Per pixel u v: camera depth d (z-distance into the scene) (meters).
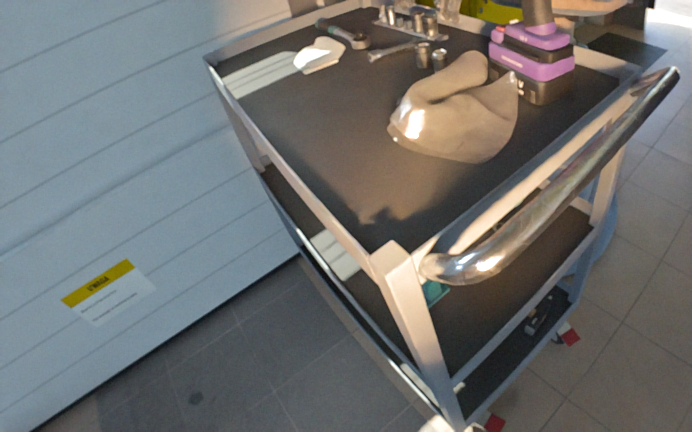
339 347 1.030
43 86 0.569
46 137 0.604
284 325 1.087
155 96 0.783
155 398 0.843
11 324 0.588
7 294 0.572
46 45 0.548
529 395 0.894
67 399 0.740
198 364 0.952
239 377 0.932
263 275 1.214
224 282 1.091
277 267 1.249
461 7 1.400
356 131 0.486
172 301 0.960
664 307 1.057
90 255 0.728
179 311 0.989
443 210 0.365
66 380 0.730
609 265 1.213
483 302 0.625
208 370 0.940
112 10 0.632
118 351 0.850
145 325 0.905
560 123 0.472
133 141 0.775
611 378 0.904
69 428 0.714
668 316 1.030
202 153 0.899
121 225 0.777
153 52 0.741
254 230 1.117
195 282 1.006
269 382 0.928
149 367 0.922
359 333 1.070
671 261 1.193
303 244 1.156
